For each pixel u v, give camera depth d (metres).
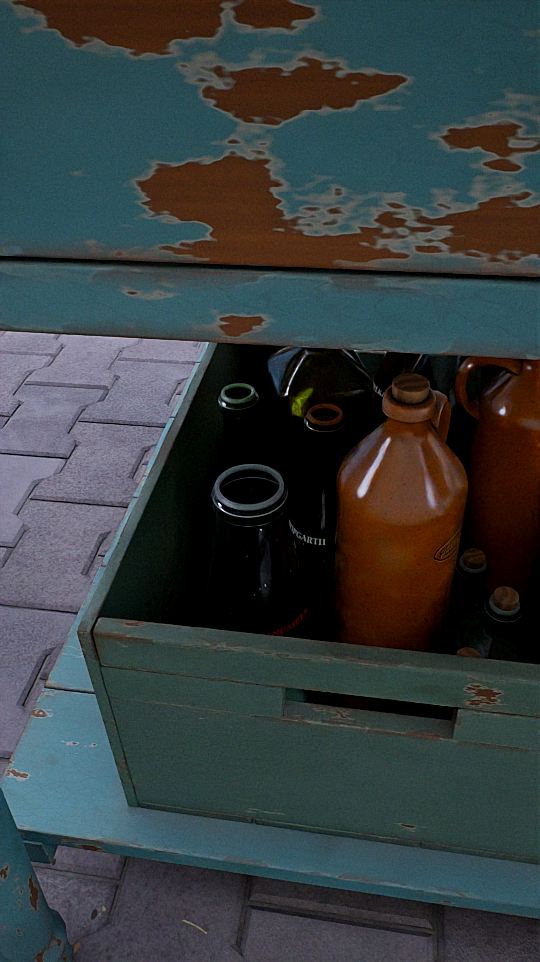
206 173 0.166
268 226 0.171
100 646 0.448
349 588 0.502
